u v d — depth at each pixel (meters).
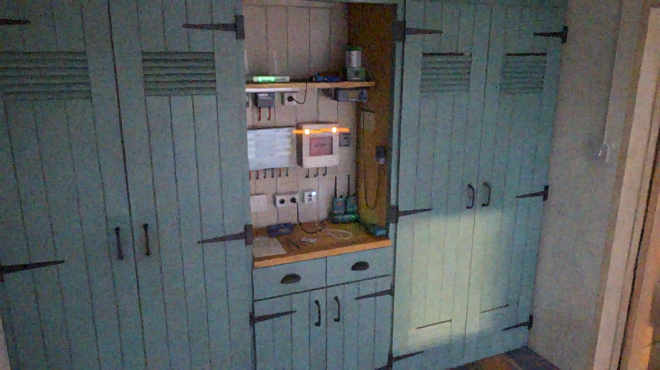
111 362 2.014
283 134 2.478
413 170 2.384
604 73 2.394
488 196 2.562
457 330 2.758
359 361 2.531
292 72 2.563
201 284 2.089
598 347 2.596
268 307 2.244
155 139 1.877
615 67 2.338
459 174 2.501
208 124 1.943
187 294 2.075
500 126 2.534
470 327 2.793
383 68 2.357
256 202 2.494
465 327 2.783
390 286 2.506
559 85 2.644
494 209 2.653
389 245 2.428
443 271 2.613
